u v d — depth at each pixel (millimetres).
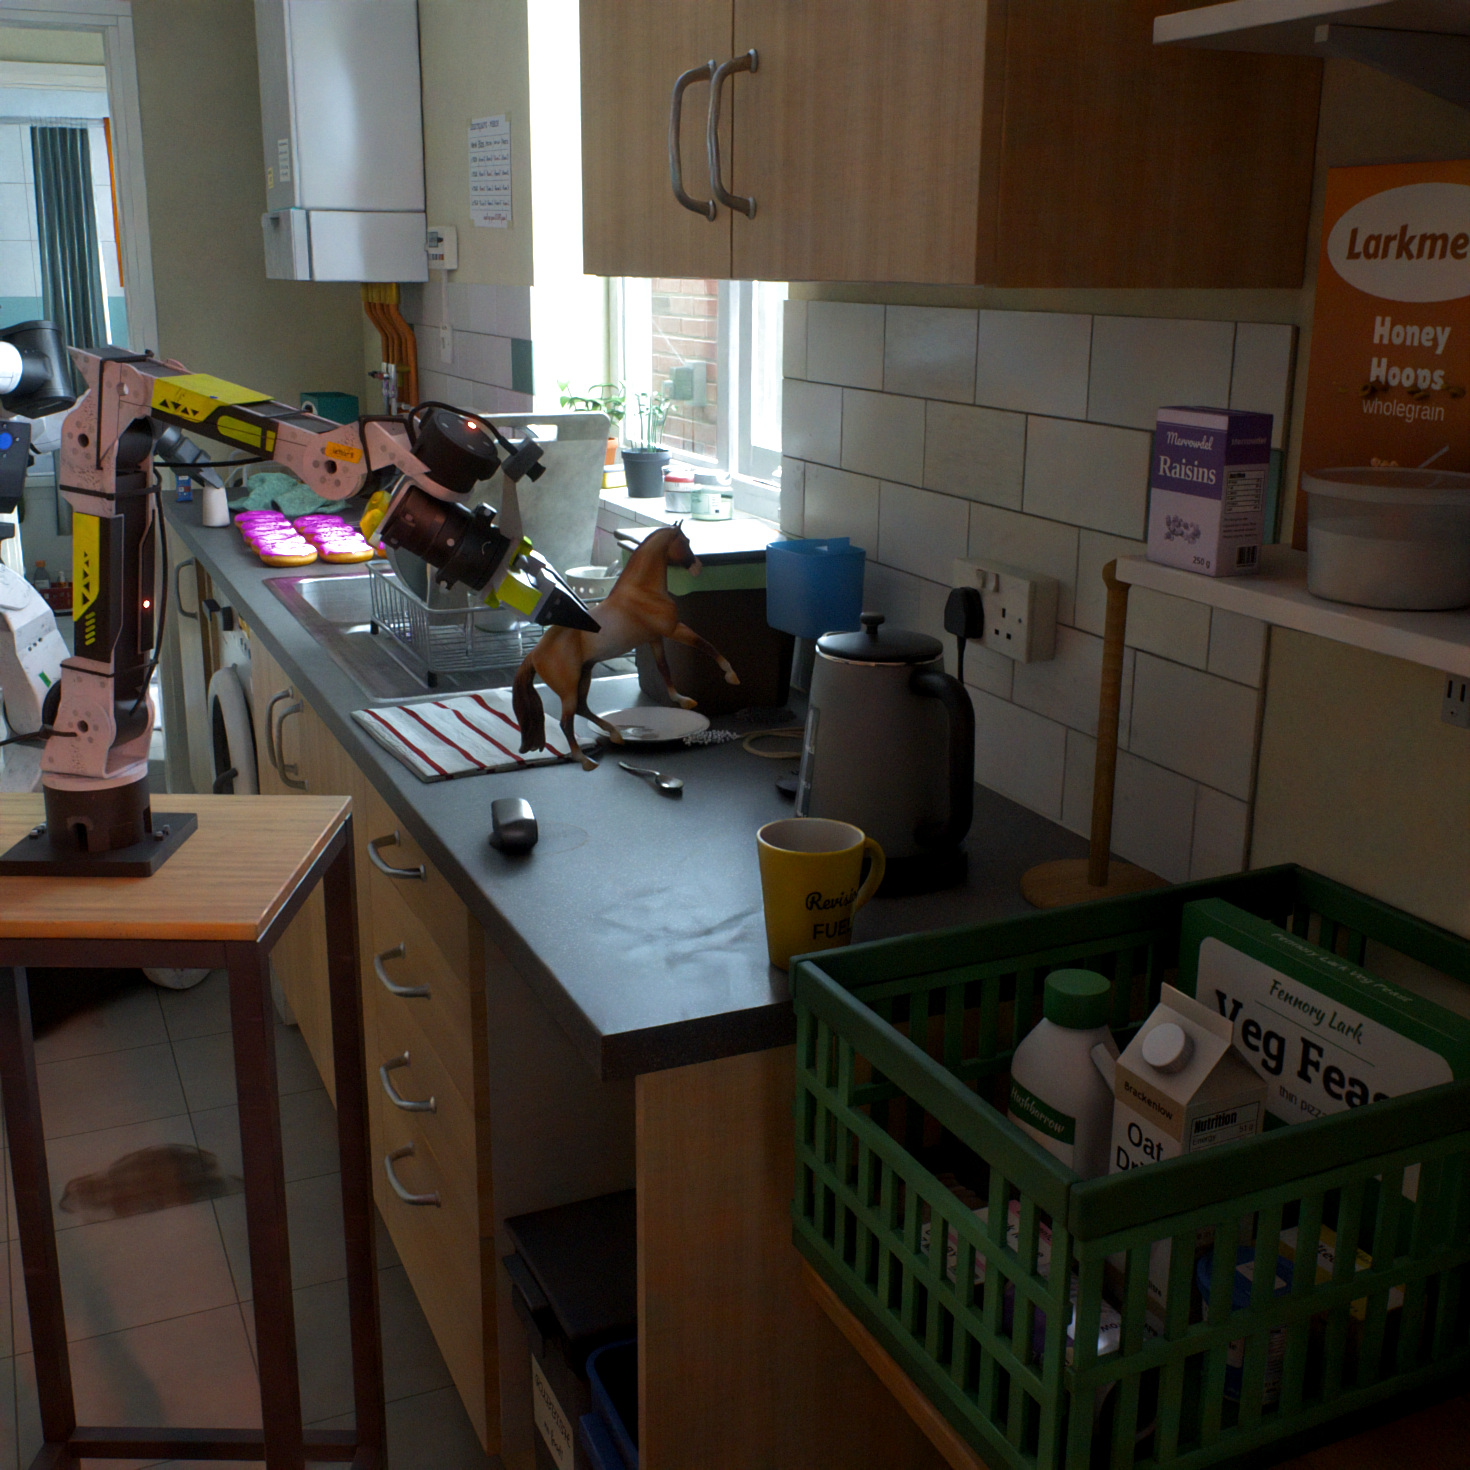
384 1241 2576
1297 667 1388
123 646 1516
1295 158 1303
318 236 3731
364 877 2227
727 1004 1293
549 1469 1800
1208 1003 1296
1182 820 1534
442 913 1822
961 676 1773
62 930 1422
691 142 1655
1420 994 1300
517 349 3264
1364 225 1166
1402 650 984
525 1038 1779
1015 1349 977
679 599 2051
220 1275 2487
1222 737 1471
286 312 4477
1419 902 1291
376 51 3686
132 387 1411
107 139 6963
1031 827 1706
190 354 4403
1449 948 1240
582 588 2410
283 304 4469
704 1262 1328
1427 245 1117
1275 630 1407
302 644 2496
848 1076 1138
